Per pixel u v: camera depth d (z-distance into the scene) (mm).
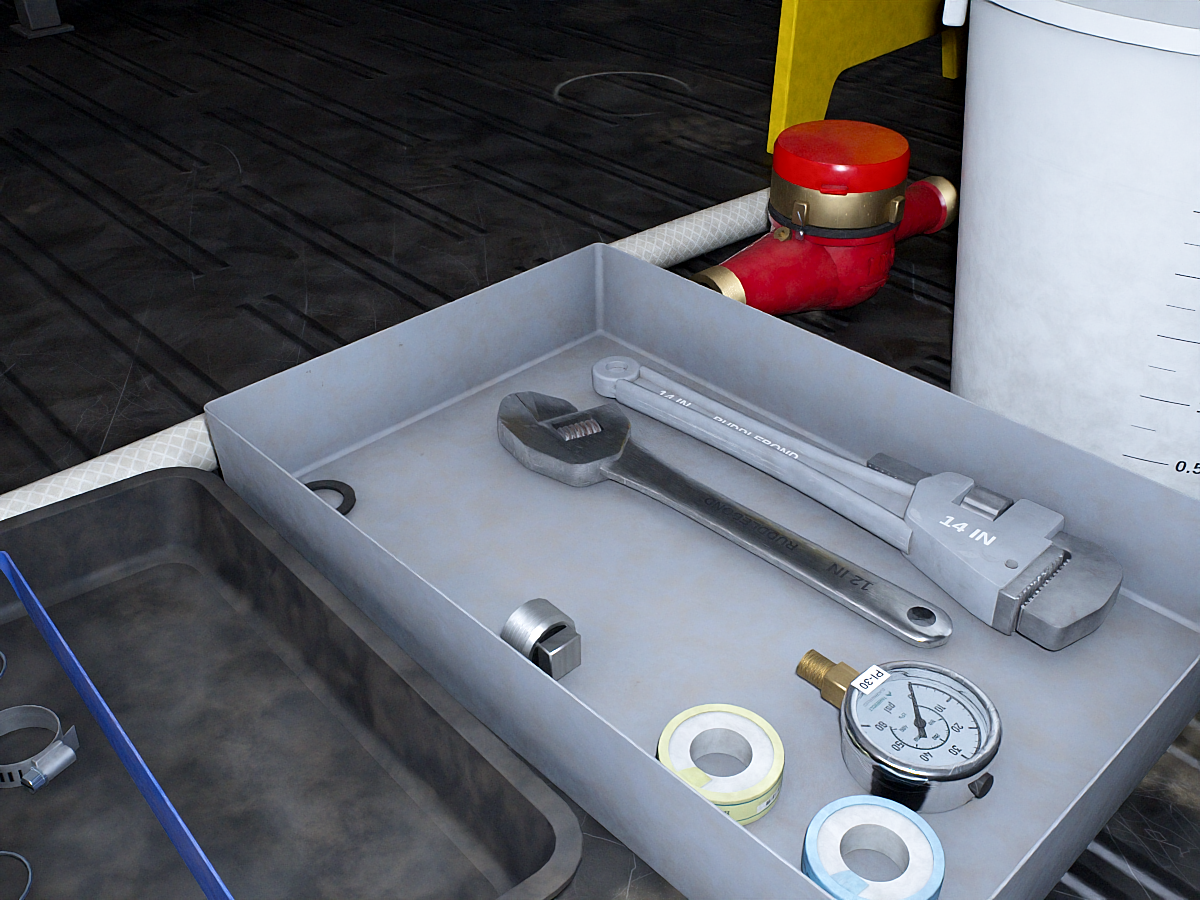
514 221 1006
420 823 490
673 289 769
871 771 491
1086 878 470
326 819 488
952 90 1288
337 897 457
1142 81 520
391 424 737
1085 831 459
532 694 485
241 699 544
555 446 686
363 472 700
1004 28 577
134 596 602
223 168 1113
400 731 511
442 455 714
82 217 1020
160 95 1294
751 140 1165
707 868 438
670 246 906
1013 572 573
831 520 659
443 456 713
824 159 784
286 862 469
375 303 883
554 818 442
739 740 510
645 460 683
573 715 465
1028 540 593
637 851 476
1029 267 616
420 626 541
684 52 1414
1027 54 565
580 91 1295
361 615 535
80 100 1282
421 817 492
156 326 856
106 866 463
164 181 1087
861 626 588
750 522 637
